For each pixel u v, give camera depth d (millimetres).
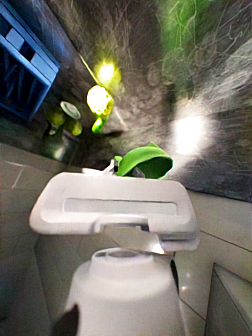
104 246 385
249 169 206
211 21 146
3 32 223
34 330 478
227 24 145
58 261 532
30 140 630
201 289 208
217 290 174
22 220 681
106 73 258
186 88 240
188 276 225
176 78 226
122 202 100
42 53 235
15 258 685
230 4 131
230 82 207
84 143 758
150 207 101
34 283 609
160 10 149
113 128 511
